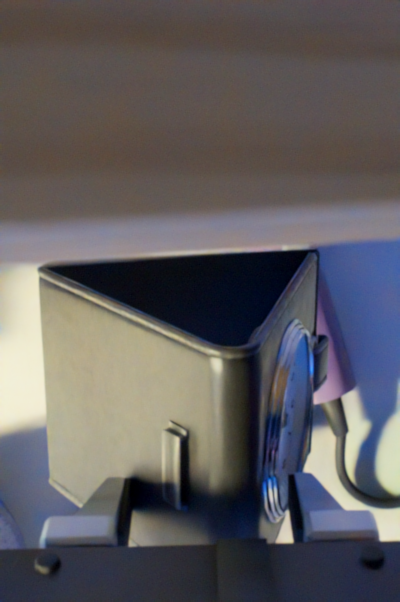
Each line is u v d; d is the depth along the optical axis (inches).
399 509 22.23
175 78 3.57
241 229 3.67
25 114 3.41
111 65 3.51
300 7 3.73
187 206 3.54
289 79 3.69
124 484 11.20
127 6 3.55
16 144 3.40
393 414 22.41
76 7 3.50
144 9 3.56
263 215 3.63
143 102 3.53
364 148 3.74
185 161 3.55
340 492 21.90
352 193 3.71
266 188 3.62
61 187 3.42
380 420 22.31
